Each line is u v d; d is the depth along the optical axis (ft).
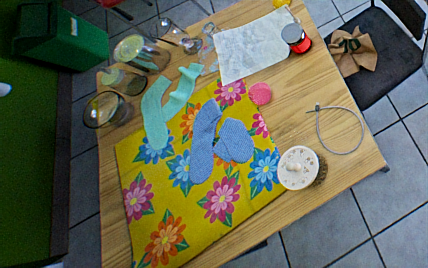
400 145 4.926
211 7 6.944
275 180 2.578
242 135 2.801
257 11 3.554
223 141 2.808
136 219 2.613
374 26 4.344
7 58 5.508
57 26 5.717
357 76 4.007
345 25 4.438
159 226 2.555
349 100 2.873
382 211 4.513
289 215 2.474
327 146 2.697
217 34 3.314
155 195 2.689
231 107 2.997
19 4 5.684
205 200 2.609
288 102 2.950
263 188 2.557
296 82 3.041
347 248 4.352
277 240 4.522
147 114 3.095
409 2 3.195
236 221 2.471
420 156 4.804
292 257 4.392
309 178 2.229
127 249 2.521
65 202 5.172
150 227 2.563
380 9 4.491
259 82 2.923
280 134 2.808
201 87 3.167
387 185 4.671
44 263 4.678
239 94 3.053
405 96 5.305
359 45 4.002
